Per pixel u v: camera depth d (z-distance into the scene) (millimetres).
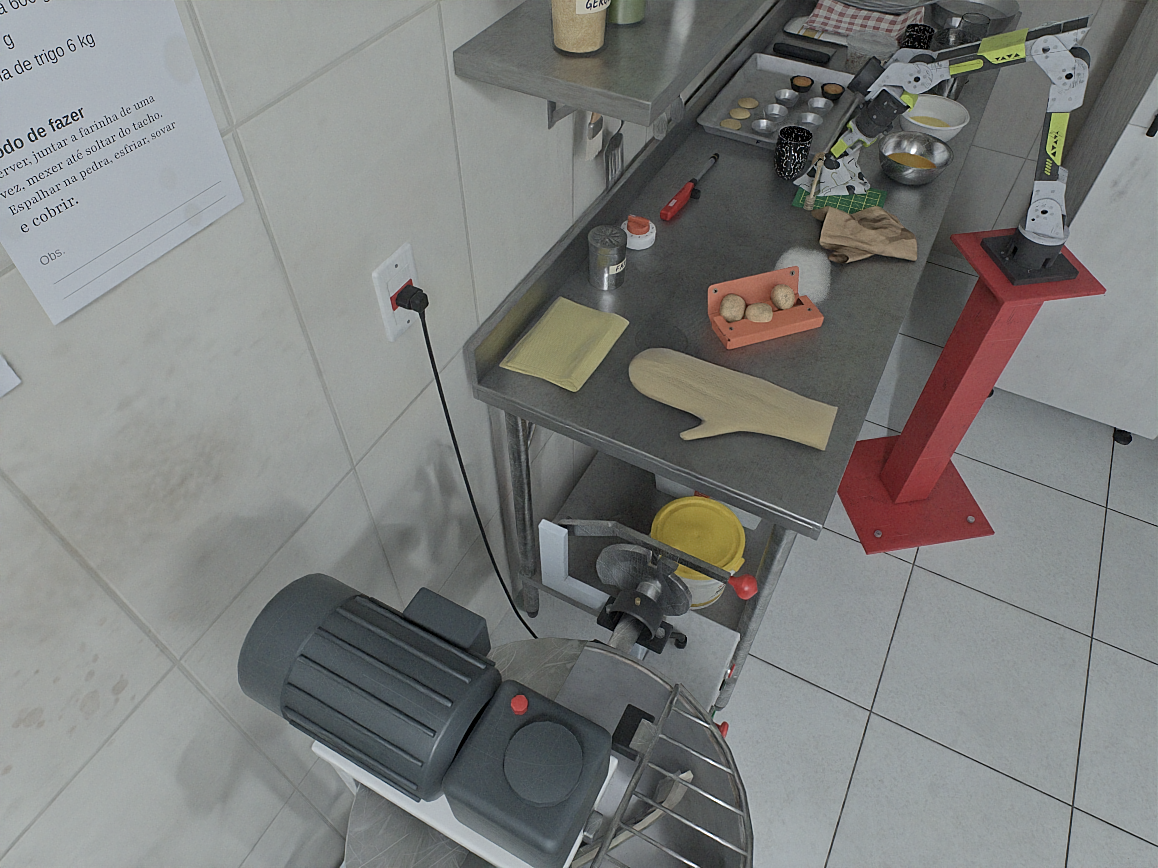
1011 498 2242
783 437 1229
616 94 890
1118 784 1738
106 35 580
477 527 1609
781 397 1275
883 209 1611
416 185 994
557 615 1993
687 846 1040
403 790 705
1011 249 1610
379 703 688
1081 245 1978
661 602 1106
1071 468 2314
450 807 714
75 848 876
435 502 1386
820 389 1307
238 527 927
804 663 1916
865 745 1790
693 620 1191
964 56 1393
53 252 603
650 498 1963
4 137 543
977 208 2802
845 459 1211
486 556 1719
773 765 1759
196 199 701
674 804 1057
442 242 1097
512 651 956
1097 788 1732
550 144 1278
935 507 2204
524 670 940
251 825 1218
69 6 550
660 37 986
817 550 2124
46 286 607
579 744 690
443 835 823
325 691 706
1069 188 2189
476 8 970
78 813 859
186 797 1033
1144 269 1945
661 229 1592
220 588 938
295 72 753
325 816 1457
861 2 2253
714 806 939
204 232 727
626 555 1061
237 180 739
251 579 987
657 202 1654
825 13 2217
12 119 544
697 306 1439
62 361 646
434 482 1353
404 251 1010
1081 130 2404
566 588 1168
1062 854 1646
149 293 697
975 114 1910
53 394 649
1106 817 1694
